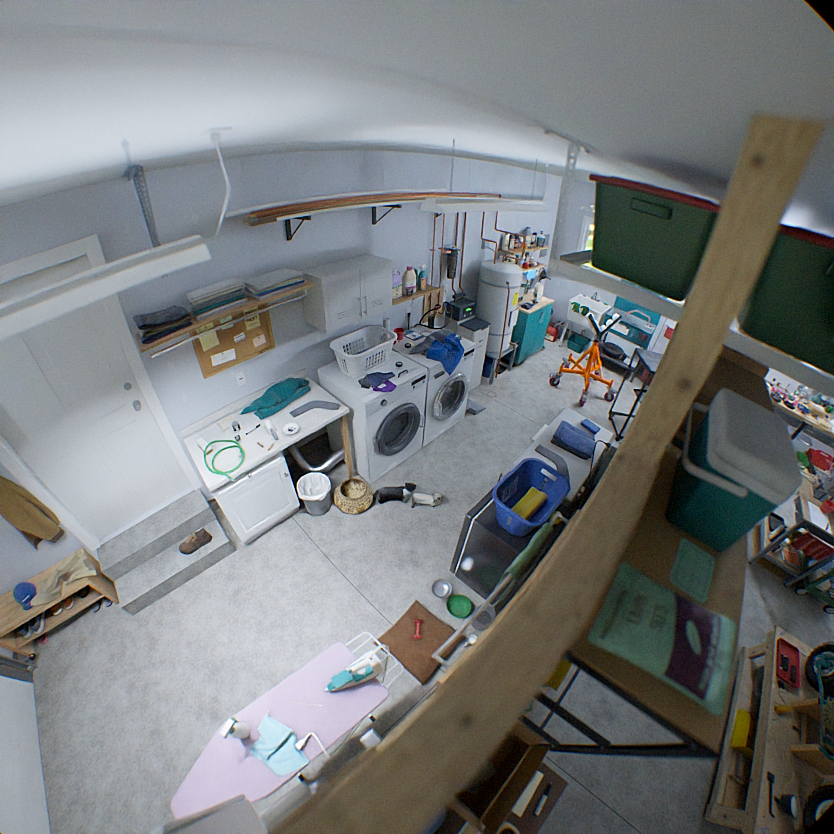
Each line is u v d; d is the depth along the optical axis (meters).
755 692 1.407
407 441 3.230
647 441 0.609
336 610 2.290
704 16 0.137
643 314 4.392
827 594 1.793
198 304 1.819
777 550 2.108
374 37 0.262
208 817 0.464
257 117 0.642
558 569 0.469
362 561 2.623
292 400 2.701
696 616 0.572
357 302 2.617
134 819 1.047
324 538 2.772
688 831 1.006
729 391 0.814
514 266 3.785
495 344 4.268
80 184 1.076
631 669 0.551
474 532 2.025
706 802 1.090
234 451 2.280
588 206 3.009
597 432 2.548
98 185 1.205
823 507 1.802
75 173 0.773
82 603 1.844
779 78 0.172
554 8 0.176
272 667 1.908
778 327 0.689
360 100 0.573
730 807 0.985
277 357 2.702
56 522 1.723
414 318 3.681
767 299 0.682
